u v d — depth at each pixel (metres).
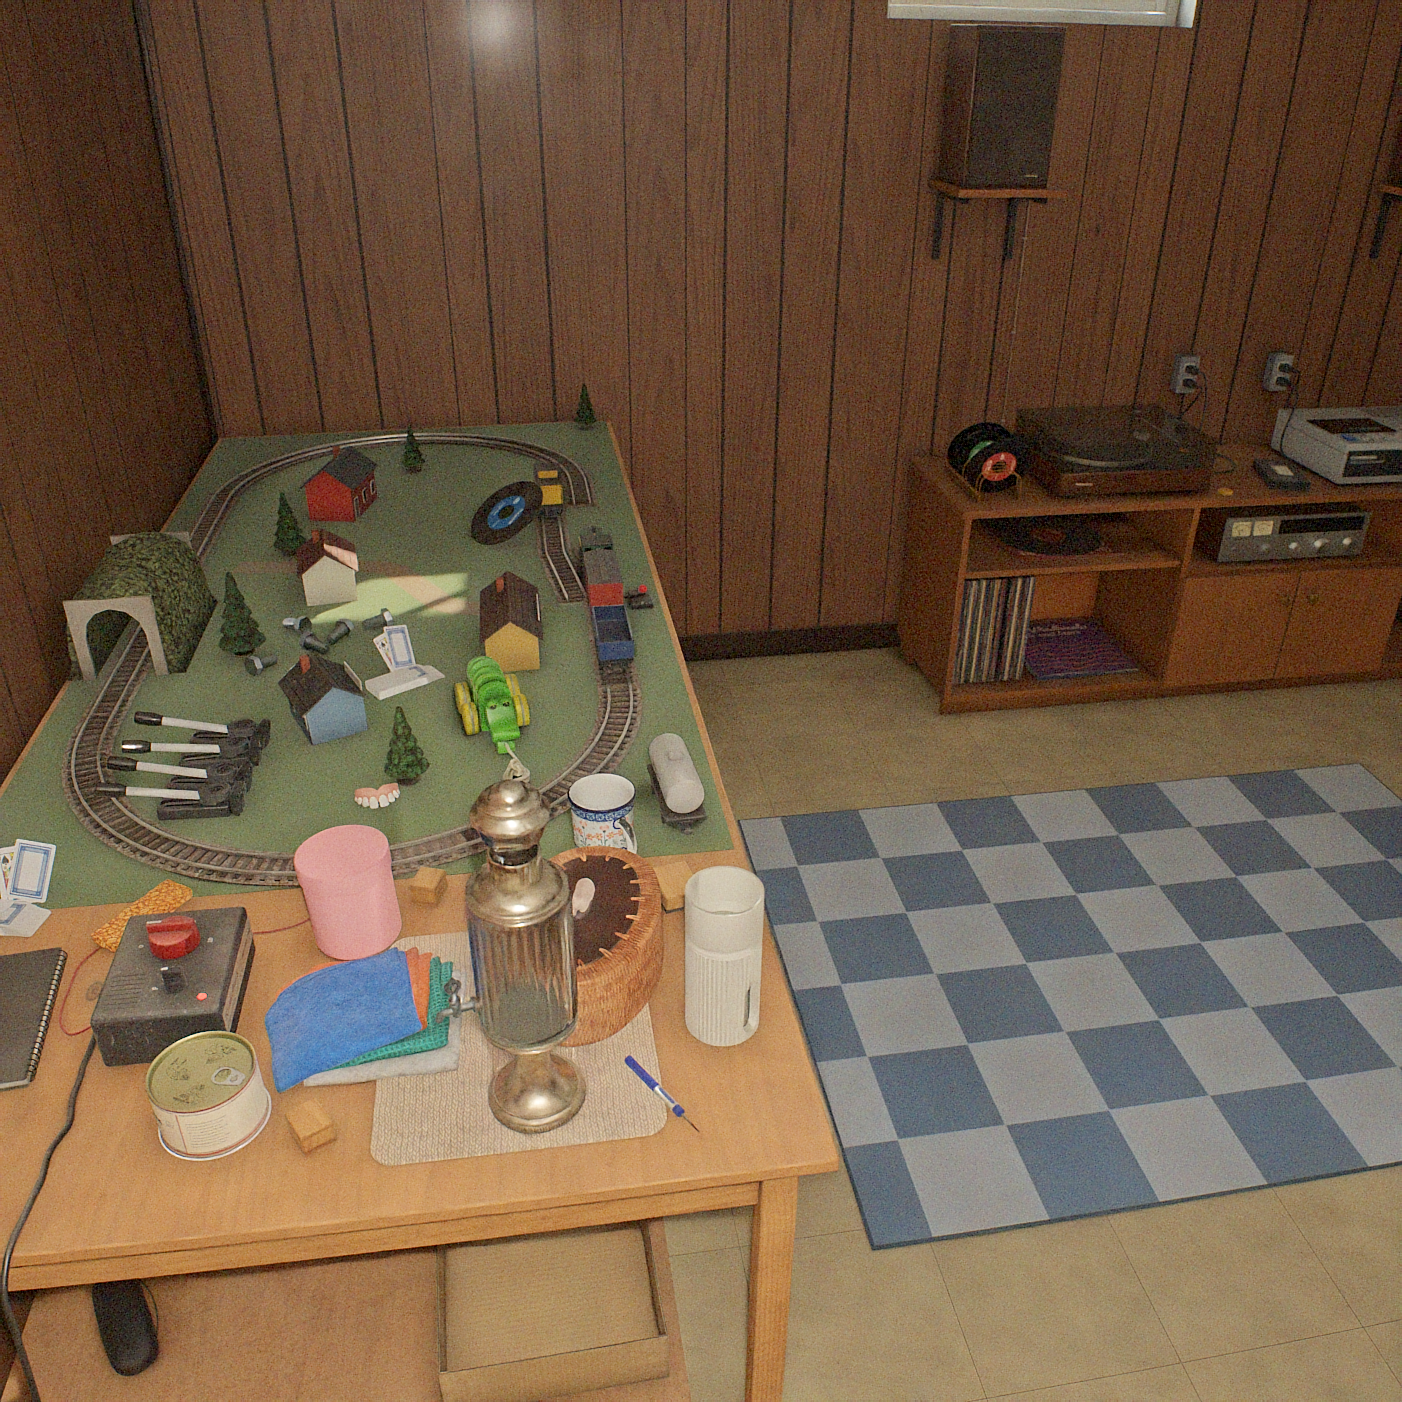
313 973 1.317
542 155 2.886
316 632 2.095
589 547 2.189
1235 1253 1.884
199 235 2.848
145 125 2.635
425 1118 1.167
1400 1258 1.870
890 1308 1.805
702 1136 1.155
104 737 1.770
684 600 3.544
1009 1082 2.193
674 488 3.366
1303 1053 2.251
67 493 2.054
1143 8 3.011
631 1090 1.201
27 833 1.571
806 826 2.891
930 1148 2.062
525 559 2.382
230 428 3.087
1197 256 3.269
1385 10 3.014
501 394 3.158
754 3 2.792
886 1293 1.827
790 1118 1.175
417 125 2.808
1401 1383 1.688
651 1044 1.256
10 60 1.892
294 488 2.738
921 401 3.354
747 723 3.323
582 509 2.626
